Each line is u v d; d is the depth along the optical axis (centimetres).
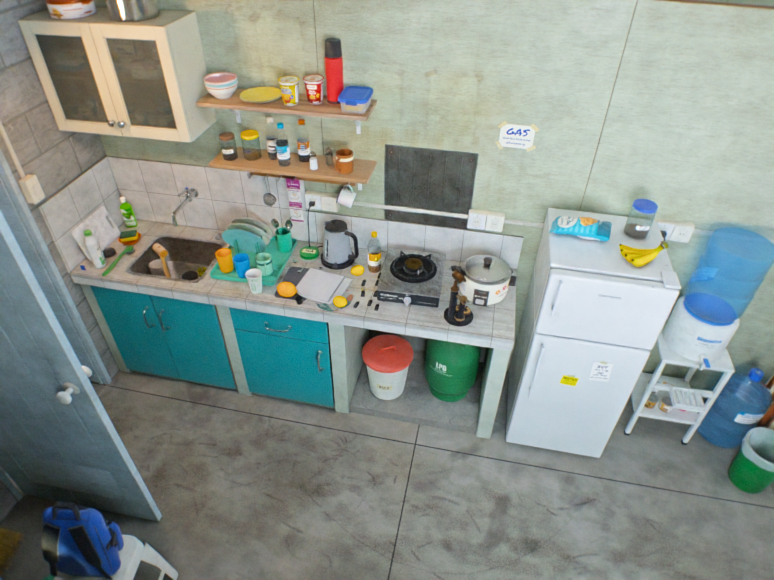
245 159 260.6
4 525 254.4
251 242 284.1
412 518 260.3
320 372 280.9
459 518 260.4
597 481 275.9
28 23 223.1
